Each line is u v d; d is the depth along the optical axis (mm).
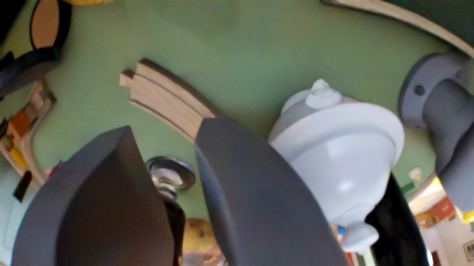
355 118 75
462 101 84
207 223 317
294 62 120
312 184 85
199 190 243
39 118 79
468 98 80
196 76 120
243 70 122
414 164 258
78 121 116
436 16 66
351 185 78
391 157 88
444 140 111
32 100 58
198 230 296
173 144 170
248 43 106
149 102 117
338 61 120
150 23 78
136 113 133
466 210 90
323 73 129
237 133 52
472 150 78
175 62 107
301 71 127
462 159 90
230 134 51
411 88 126
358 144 77
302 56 117
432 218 3140
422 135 198
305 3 84
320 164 81
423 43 96
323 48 112
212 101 140
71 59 67
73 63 71
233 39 102
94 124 127
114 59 88
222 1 79
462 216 1526
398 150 99
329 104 85
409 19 63
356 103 71
